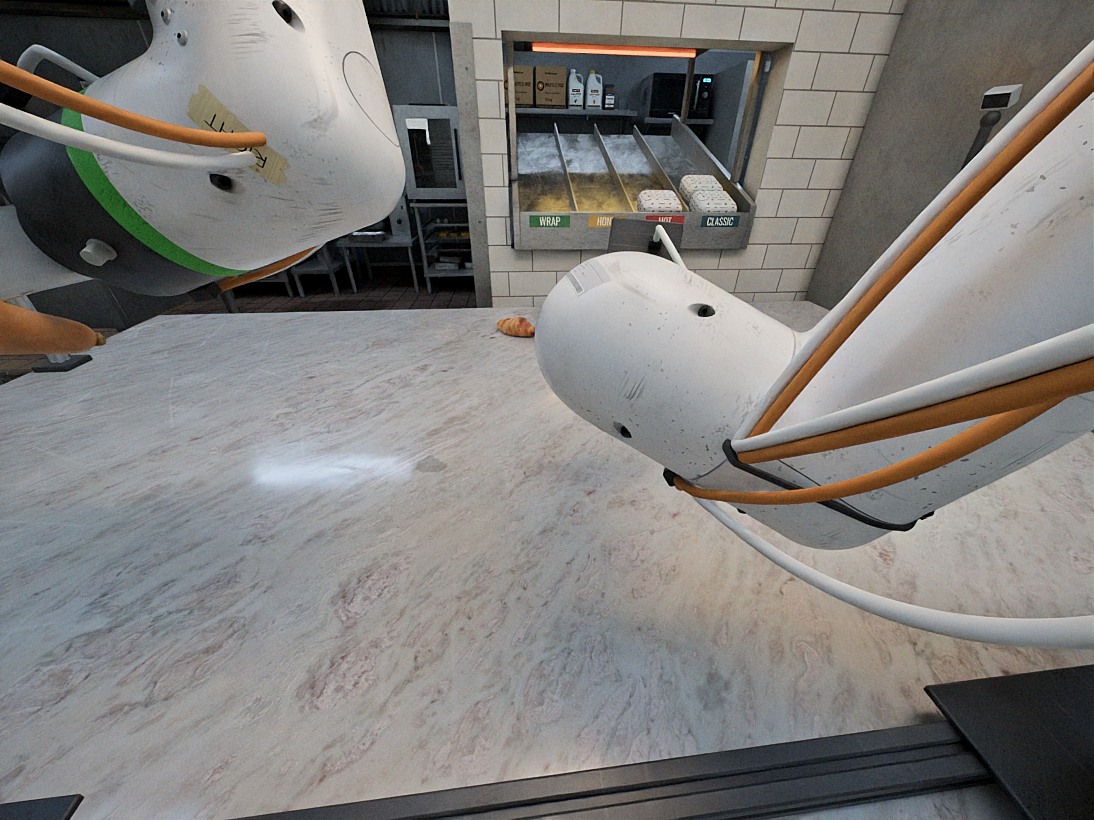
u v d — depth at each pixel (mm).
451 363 848
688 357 187
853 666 344
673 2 972
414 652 349
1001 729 276
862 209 1163
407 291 3885
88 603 384
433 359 864
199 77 176
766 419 172
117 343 918
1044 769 258
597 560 432
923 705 320
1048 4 747
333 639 358
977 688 298
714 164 1412
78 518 474
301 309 3381
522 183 1399
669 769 260
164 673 333
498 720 308
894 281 135
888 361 163
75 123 192
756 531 469
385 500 505
